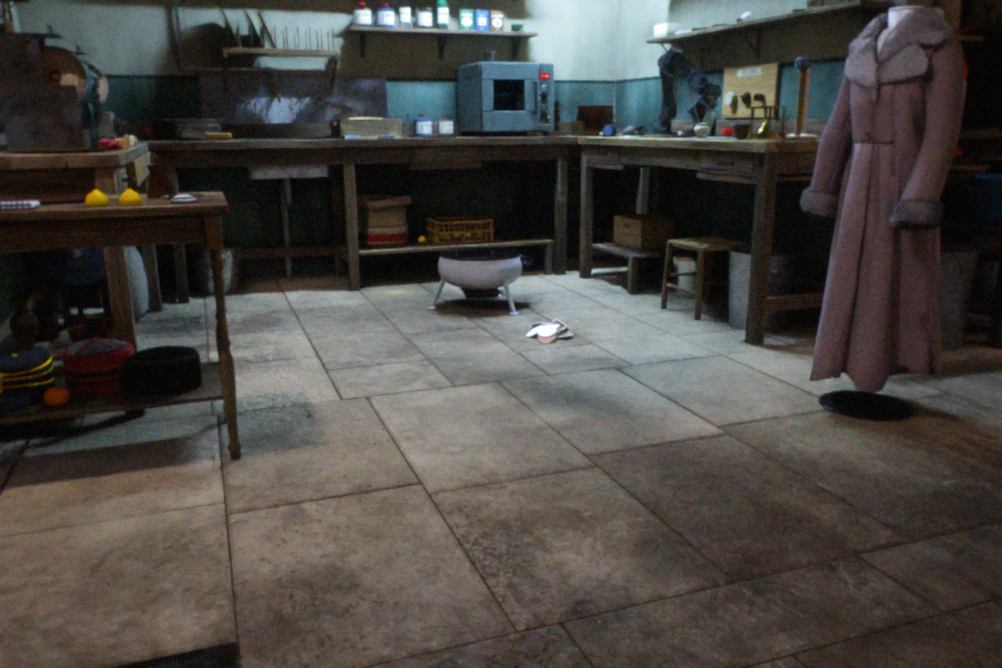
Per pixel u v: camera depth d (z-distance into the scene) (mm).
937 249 2498
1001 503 2065
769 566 1780
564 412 2735
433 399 2873
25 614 1624
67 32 4460
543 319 4031
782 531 1931
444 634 1551
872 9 3457
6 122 2753
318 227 5170
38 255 4000
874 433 2532
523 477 2243
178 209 2124
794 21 3854
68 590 1707
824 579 1728
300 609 1634
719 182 4614
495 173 5489
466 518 2006
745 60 4301
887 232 2501
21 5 4359
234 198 4956
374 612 1623
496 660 1475
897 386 2978
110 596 1684
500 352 3456
